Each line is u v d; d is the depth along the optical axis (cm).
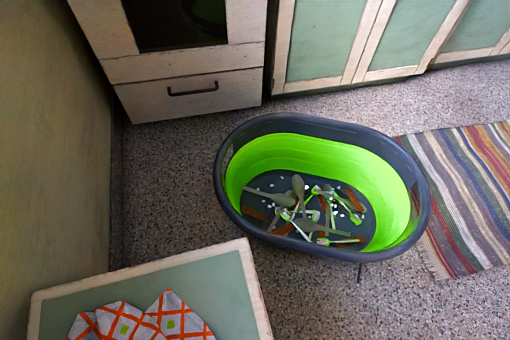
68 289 46.1
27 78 60.1
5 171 48.9
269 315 87.5
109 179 95.4
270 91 121.2
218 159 82.2
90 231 75.3
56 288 46.0
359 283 93.5
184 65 95.1
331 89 134.5
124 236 96.9
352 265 96.2
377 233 97.3
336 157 100.3
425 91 139.3
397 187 91.7
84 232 72.1
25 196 52.7
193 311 45.3
